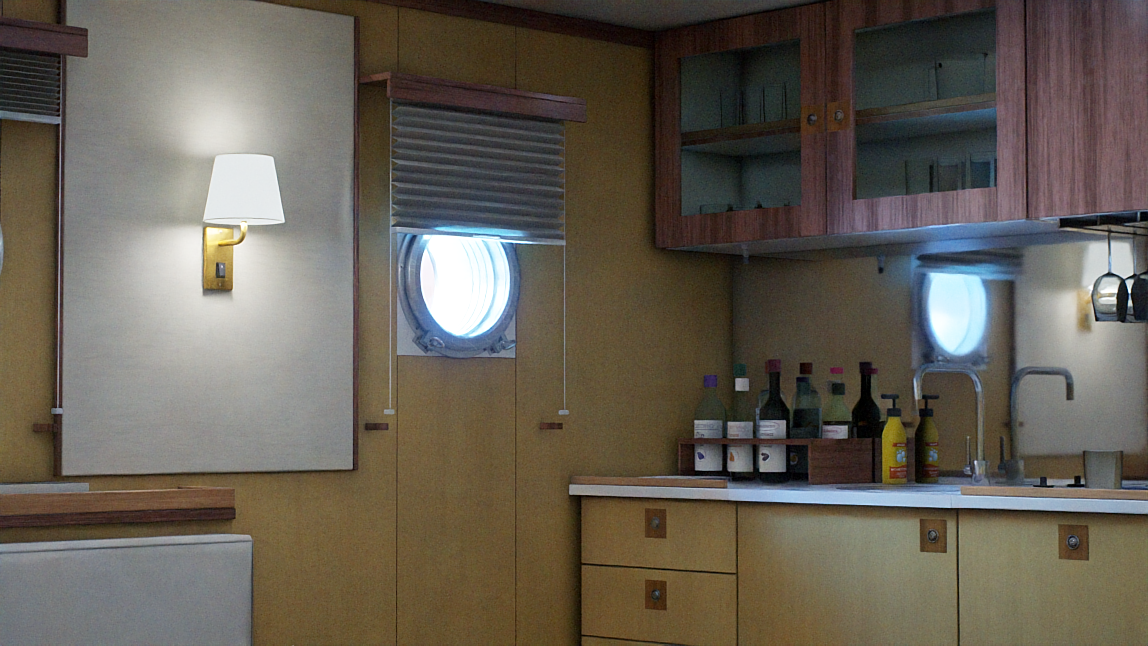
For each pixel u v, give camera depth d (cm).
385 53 490.5
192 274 451.2
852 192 501.7
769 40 521.0
